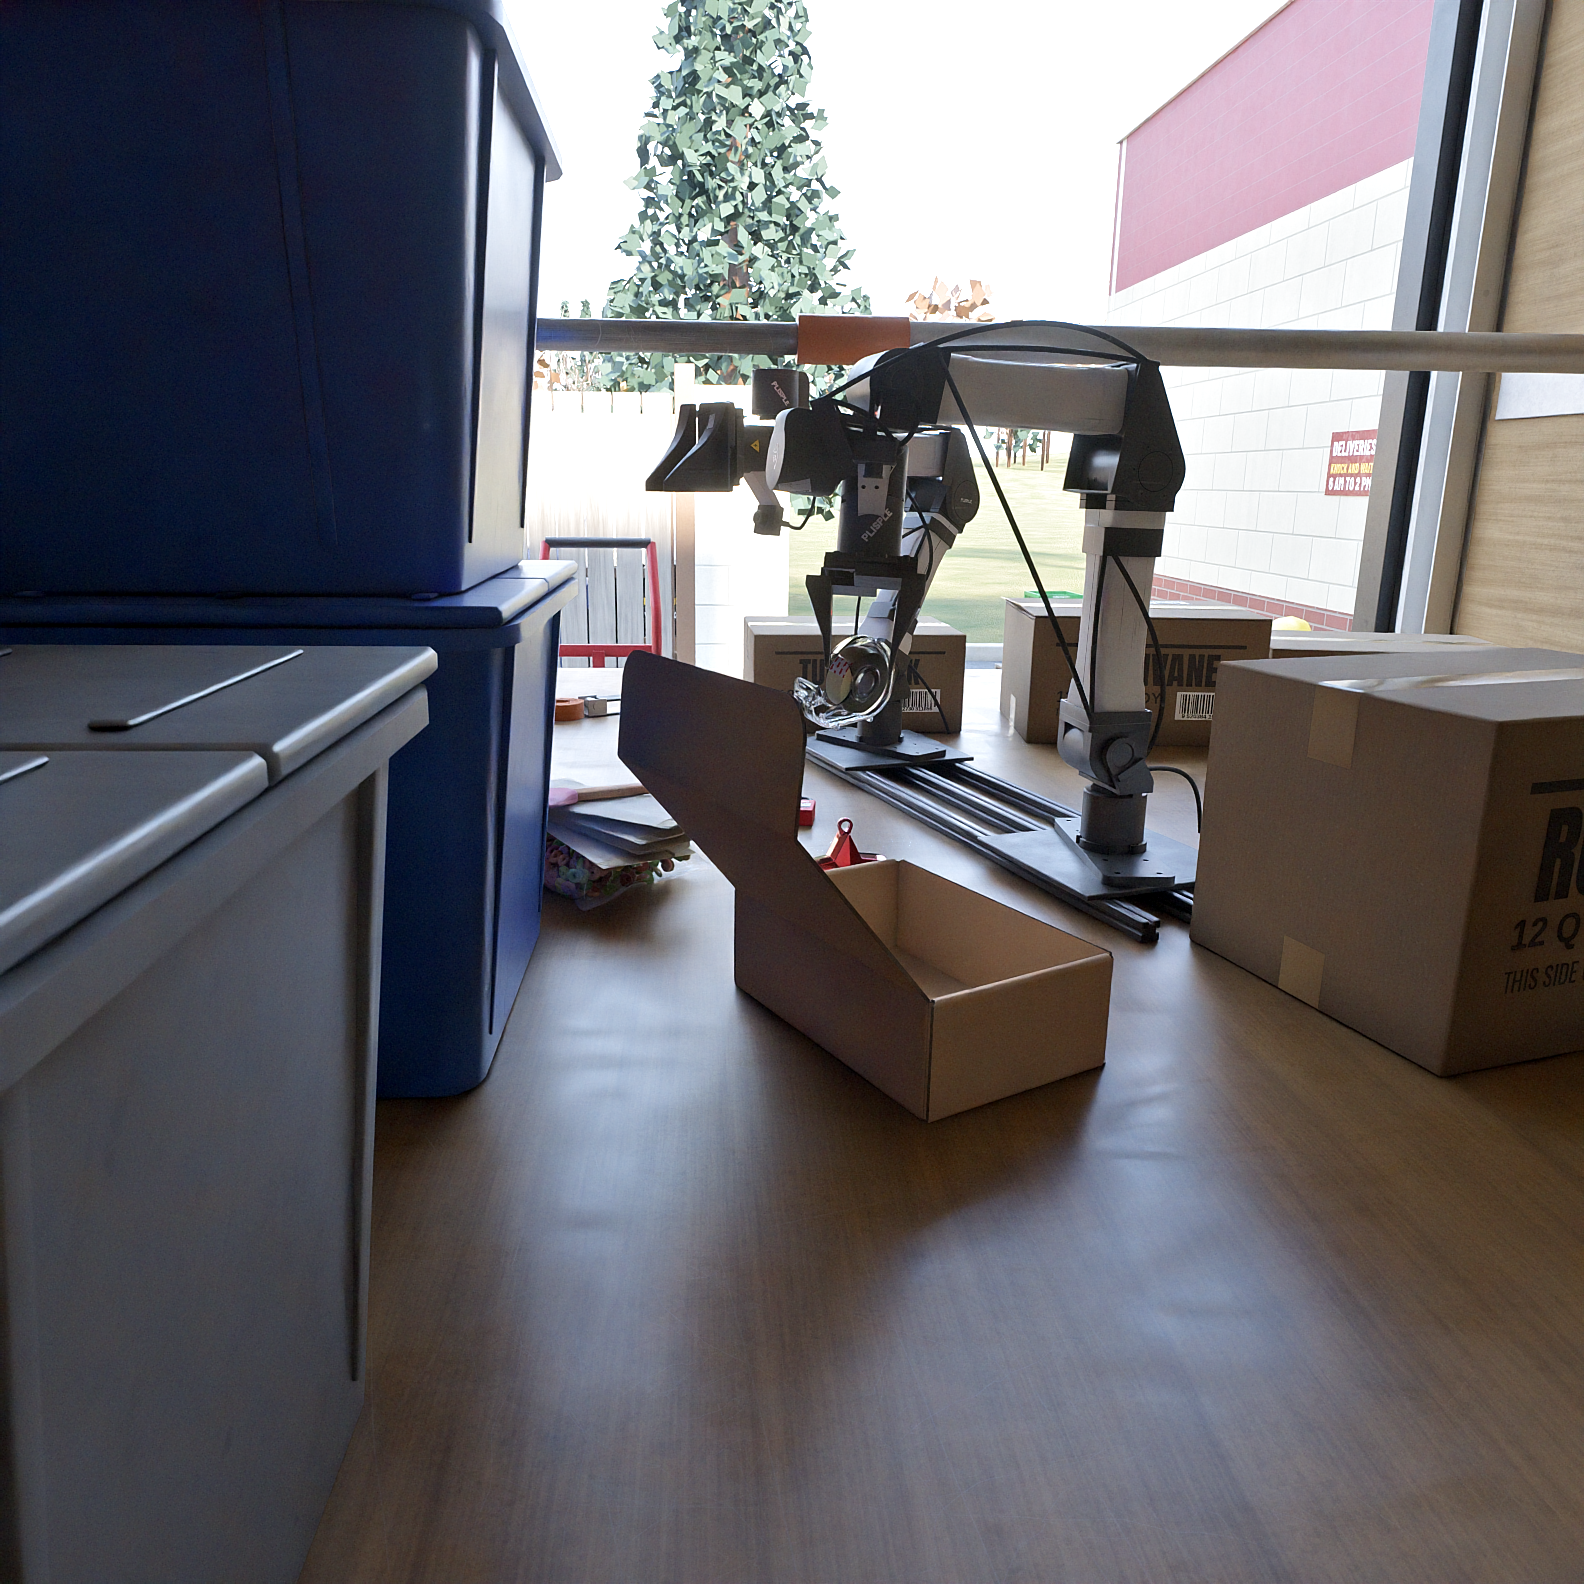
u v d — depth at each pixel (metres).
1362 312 5.193
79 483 0.658
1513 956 0.805
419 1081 0.762
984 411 1.040
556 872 1.129
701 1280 0.599
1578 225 2.031
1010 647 2.013
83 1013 0.208
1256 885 0.969
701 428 1.396
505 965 0.844
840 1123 0.747
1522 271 2.171
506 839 0.800
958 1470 0.486
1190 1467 0.489
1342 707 0.870
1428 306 2.450
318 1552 0.445
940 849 1.309
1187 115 7.083
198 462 0.658
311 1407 0.430
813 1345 0.555
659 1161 0.703
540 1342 0.555
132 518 0.666
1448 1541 0.456
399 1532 0.454
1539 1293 0.597
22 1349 0.215
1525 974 0.814
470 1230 0.637
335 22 0.595
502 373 0.796
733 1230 0.639
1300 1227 0.648
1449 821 0.790
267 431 0.656
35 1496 0.225
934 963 0.982
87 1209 0.247
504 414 0.818
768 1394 0.525
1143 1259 0.620
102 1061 0.248
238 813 0.295
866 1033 0.791
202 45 0.594
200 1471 0.324
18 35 0.587
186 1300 0.304
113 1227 0.259
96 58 0.593
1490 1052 0.821
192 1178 0.302
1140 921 1.045
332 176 0.617
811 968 0.842
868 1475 0.483
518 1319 0.570
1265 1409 0.520
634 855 1.097
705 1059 0.828
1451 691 0.860
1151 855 1.177
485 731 0.702
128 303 0.630
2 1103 0.201
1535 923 0.804
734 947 0.944
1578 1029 0.846
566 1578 0.436
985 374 1.032
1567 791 0.784
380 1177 0.684
